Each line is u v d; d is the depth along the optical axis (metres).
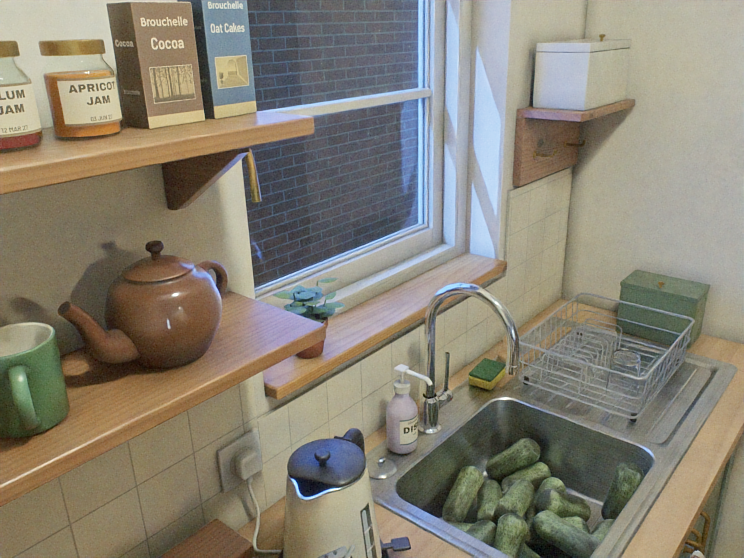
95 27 0.774
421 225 1.671
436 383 1.574
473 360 1.699
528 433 1.515
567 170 1.889
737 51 1.580
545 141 1.705
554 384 1.587
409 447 1.328
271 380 1.141
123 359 0.746
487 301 1.203
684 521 1.142
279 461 1.191
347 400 1.311
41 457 0.632
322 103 1.312
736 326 1.773
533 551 1.243
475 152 1.647
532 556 1.227
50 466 0.627
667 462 1.290
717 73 1.621
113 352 0.732
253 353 0.822
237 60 0.794
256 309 0.949
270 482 1.185
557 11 1.649
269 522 1.163
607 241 1.935
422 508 1.354
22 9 0.710
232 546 1.010
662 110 1.728
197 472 1.043
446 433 1.397
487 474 1.534
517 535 1.211
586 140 1.763
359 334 1.302
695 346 1.744
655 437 1.378
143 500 0.972
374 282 1.477
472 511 1.420
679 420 1.434
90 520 0.909
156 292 0.744
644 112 1.759
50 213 0.782
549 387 1.574
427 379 1.252
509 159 1.627
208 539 1.025
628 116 1.789
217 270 0.866
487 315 1.702
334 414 1.288
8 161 0.562
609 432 1.388
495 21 1.508
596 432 1.402
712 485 1.252
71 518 0.885
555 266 1.977
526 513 1.364
